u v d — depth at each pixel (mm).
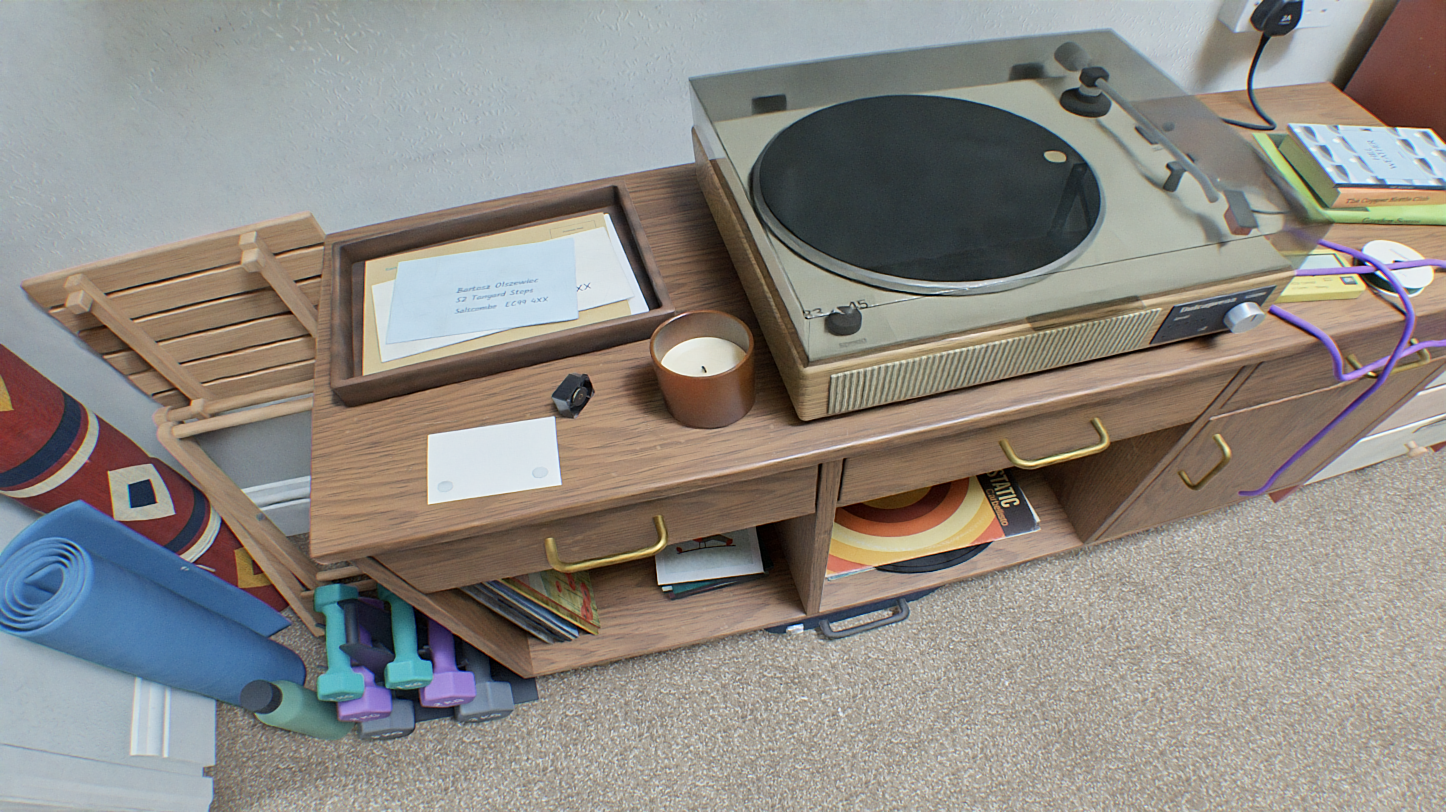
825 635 1225
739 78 796
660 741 1131
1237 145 846
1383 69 885
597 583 1120
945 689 1163
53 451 798
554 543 664
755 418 638
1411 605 1191
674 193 811
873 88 845
